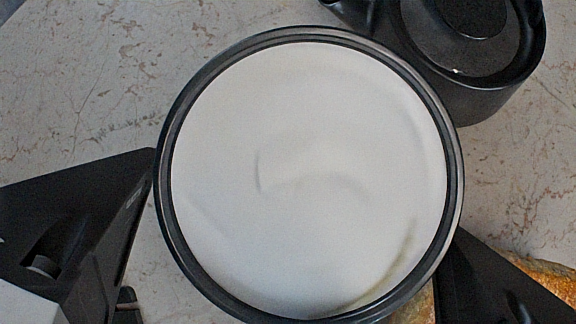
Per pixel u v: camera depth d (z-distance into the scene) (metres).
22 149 0.366
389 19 0.255
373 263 0.100
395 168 0.097
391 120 0.096
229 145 0.098
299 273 0.101
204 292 0.097
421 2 0.276
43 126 0.368
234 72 0.097
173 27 0.370
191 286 0.329
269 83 0.097
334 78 0.096
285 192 0.098
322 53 0.096
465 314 0.087
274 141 0.097
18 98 0.378
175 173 0.100
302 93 0.096
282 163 0.097
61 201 0.068
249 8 0.366
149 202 0.344
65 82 0.373
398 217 0.098
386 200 0.098
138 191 0.086
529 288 0.085
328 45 0.096
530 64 0.248
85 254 0.058
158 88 0.361
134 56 0.369
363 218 0.100
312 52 0.096
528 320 0.074
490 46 0.267
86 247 0.059
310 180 0.097
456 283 0.095
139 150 0.101
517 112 0.329
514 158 0.323
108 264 0.070
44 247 0.057
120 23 0.377
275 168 0.096
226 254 0.101
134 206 0.085
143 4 0.379
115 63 0.370
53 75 0.376
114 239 0.072
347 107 0.096
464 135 0.331
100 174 0.083
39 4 0.398
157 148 0.095
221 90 0.097
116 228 0.073
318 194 0.098
